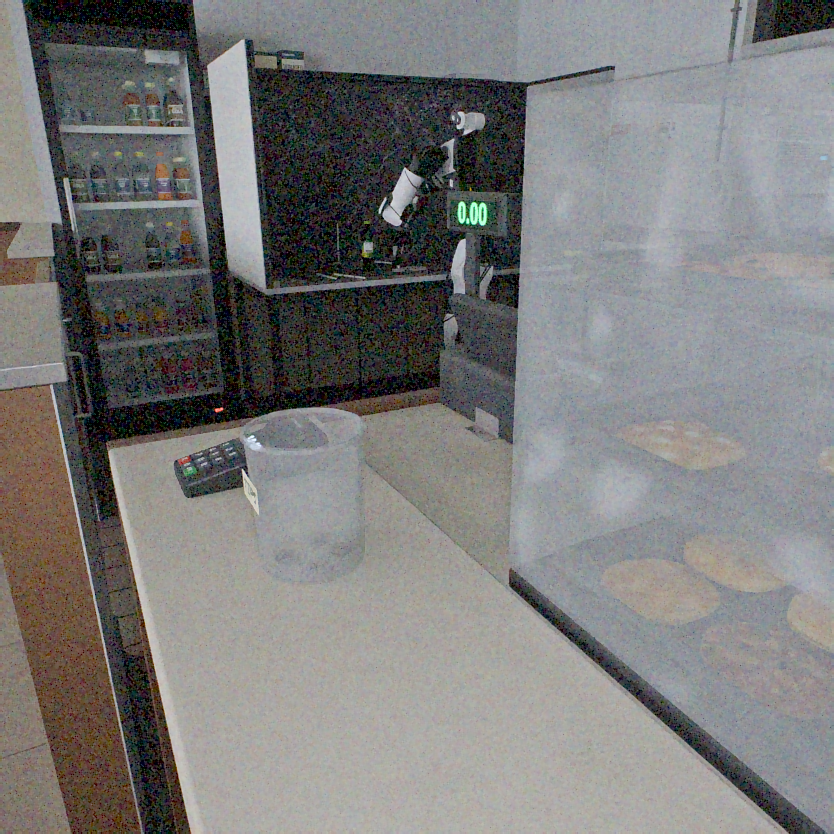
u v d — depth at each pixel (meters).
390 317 3.943
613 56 3.822
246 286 3.157
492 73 4.524
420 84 3.530
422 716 0.447
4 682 1.798
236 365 3.647
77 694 1.017
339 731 0.436
